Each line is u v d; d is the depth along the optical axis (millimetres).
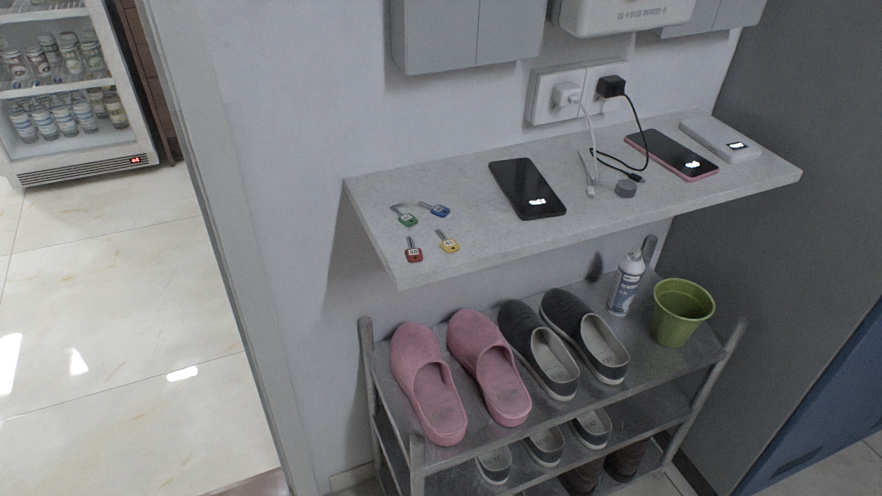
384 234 774
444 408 993
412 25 710
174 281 2026
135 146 2437
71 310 1905
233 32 687
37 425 1573
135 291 1982
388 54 784
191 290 1994
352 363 1168
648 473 1445
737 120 1081
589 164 930
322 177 864
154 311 1913
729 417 1291
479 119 915
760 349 1162
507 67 876
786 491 1487
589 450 1218
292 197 864
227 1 664
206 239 2210
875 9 819
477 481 1157
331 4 713
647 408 1303
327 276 993
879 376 1165
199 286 2010
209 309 1927
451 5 714
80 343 1799
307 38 727
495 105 911
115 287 1995
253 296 935
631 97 1021
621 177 902
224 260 885
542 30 790
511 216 814
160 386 1683
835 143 919
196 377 1712
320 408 1218
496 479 1129
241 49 703
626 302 1193
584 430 1197
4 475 1461
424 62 748
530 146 970
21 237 2188
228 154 766
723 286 1214
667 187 884
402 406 1034
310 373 1134
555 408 1040
